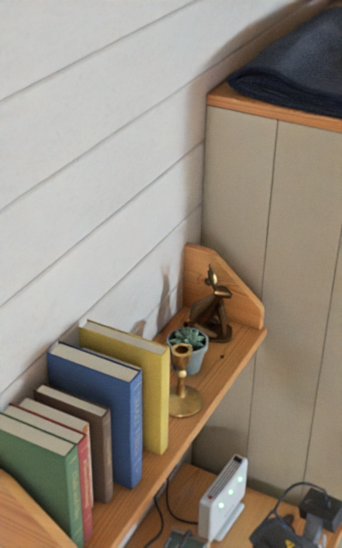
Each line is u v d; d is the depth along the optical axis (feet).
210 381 5.011
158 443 4.442
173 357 4.651
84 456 3.702
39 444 3.601
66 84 3.654
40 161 3.627
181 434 4.621
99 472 4.078
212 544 5.969
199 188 5.399
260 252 5.445
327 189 4.979
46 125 3.596
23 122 3.438
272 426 6.175
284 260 5.384
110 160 4.209
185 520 6.134
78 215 4.064
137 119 4.366
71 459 3.579
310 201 5.076
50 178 3.755
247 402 6.177
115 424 4.070
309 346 5.634
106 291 4.570
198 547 5.392
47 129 3.611
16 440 3.639
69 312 4.247
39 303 3.951
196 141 5.147
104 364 3.997
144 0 4.080
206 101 5.120
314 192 5.032
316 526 4.378
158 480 4.332
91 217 4.189
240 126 5.053
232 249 5.543
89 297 4.404
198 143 5.202
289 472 6.328
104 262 4.453
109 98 4.025
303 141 4.899
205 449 6.661
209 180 5.358
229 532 6.063
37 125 3.535
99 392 4.008
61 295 4.124
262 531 4.064
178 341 4.946
